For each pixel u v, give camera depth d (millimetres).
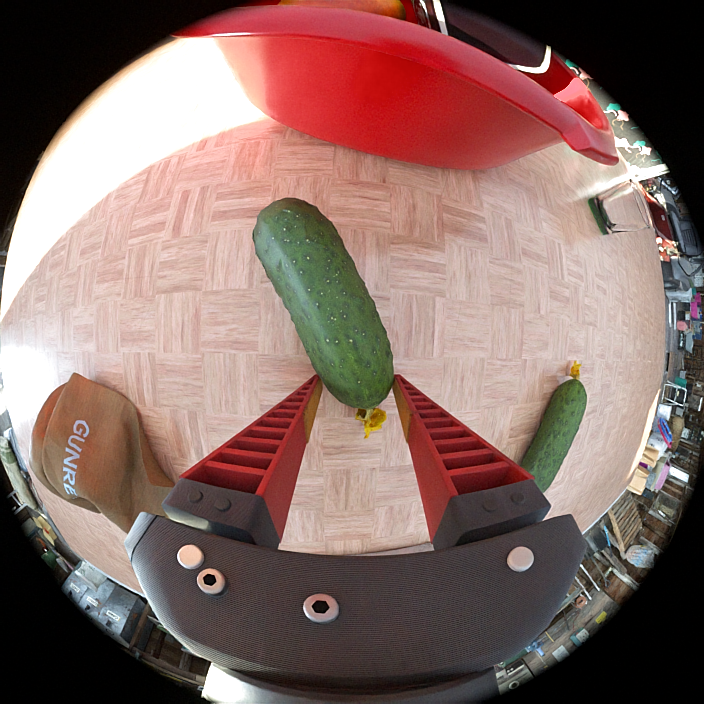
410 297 173
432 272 173
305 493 182
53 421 80
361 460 184
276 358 166
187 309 153
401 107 78
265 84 75
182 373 158
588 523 322
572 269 194
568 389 181
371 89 68
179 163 130
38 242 93
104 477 101
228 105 125
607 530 1576
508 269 181
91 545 155
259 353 164
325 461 181
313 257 115
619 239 211
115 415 136
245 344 162
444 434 87
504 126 71
